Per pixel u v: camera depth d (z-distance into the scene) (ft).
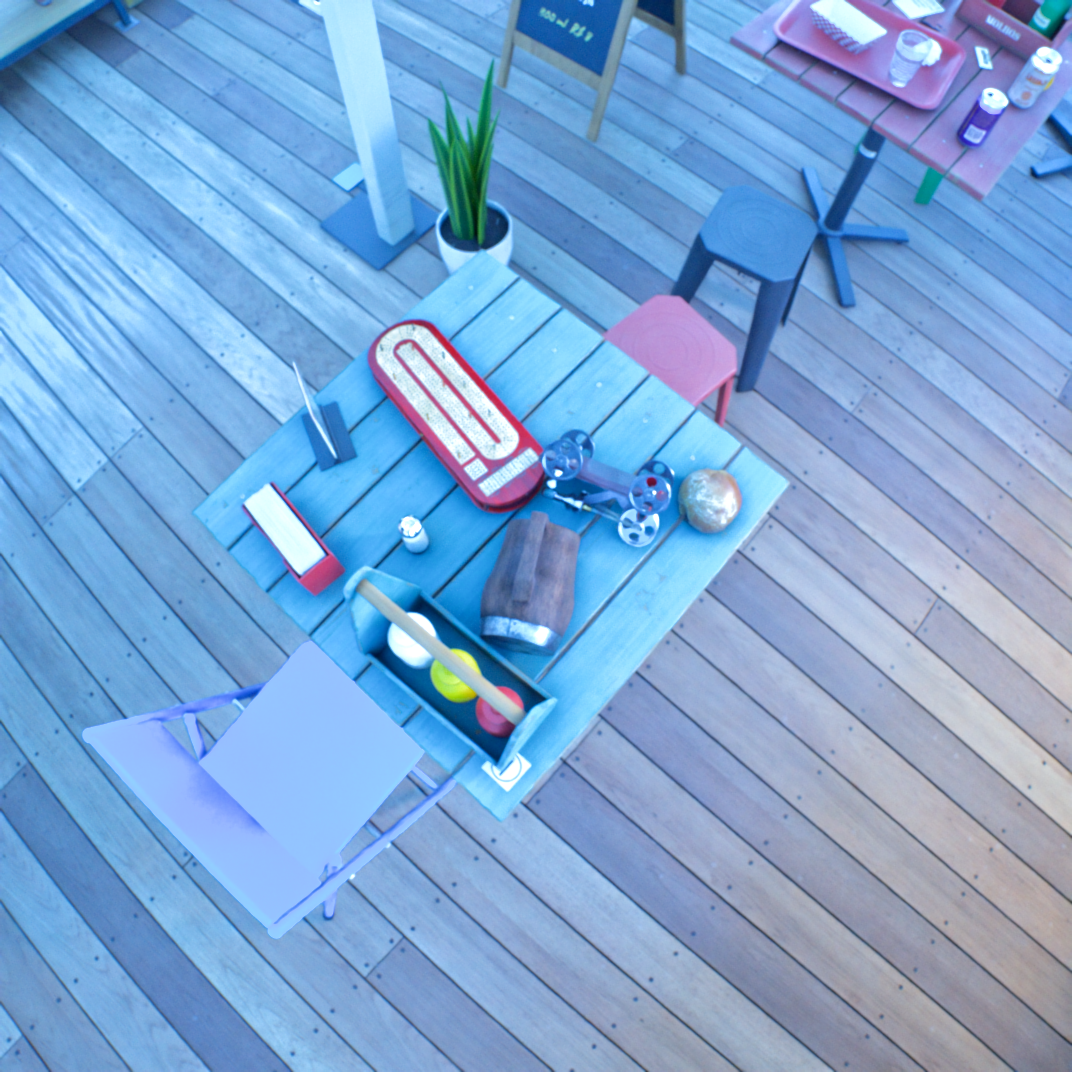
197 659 5.986
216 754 4.286
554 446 3.526
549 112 8.059
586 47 7.166
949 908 5.359
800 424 6.761
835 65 4.992
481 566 3.766
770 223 5.710
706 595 6.220
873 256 7.443
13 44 7.835
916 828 5.578
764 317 5.920
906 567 6.317
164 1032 5.005
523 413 4.049
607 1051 5.035
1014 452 6.709
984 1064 4.966
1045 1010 5.087
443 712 3.501
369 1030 5.064
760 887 5.443
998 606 6.198
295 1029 5.048
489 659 3.587
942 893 5.400
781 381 6.906
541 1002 5.156
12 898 5.290
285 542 3.437
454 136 5.875
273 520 3.473
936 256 7.480
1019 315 7.255
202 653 6.003
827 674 6.002
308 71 8.325
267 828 4.151
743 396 6.845
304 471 3.928
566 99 8.139
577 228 7.473
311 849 4.119
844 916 5.358
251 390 6.820
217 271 7.287
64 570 6.221
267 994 5.128
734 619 6.154
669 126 8.011
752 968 5.236
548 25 7.267
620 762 5.768
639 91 8.207
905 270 7.395
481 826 5.596
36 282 7.280
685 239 7.447
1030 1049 4.998
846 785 5.701
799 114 8.152
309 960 5.227
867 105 4.949
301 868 3.474
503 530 3.829
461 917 5.364
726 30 8.664
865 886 5.433
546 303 4.287
